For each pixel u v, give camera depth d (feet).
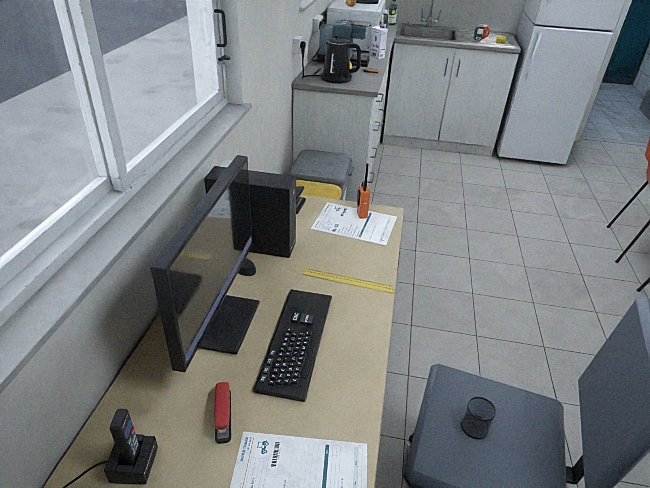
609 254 10.157
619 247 10.382
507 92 12.654
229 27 6.041
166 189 4.680
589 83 12.009
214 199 3.989
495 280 9.303
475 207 11.477
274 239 5.527
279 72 8.192
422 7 13.624
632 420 3.587
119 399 4.014
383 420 6.722
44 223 3.721
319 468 3.601
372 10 10.628
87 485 3.433
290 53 8.740
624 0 10.903
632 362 3.878
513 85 12.862
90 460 3.582
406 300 8.736
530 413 5.072
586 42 11.514
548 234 10.673
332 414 3.984
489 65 12.362
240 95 6.525
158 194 4.599
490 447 4.738
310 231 6.111
